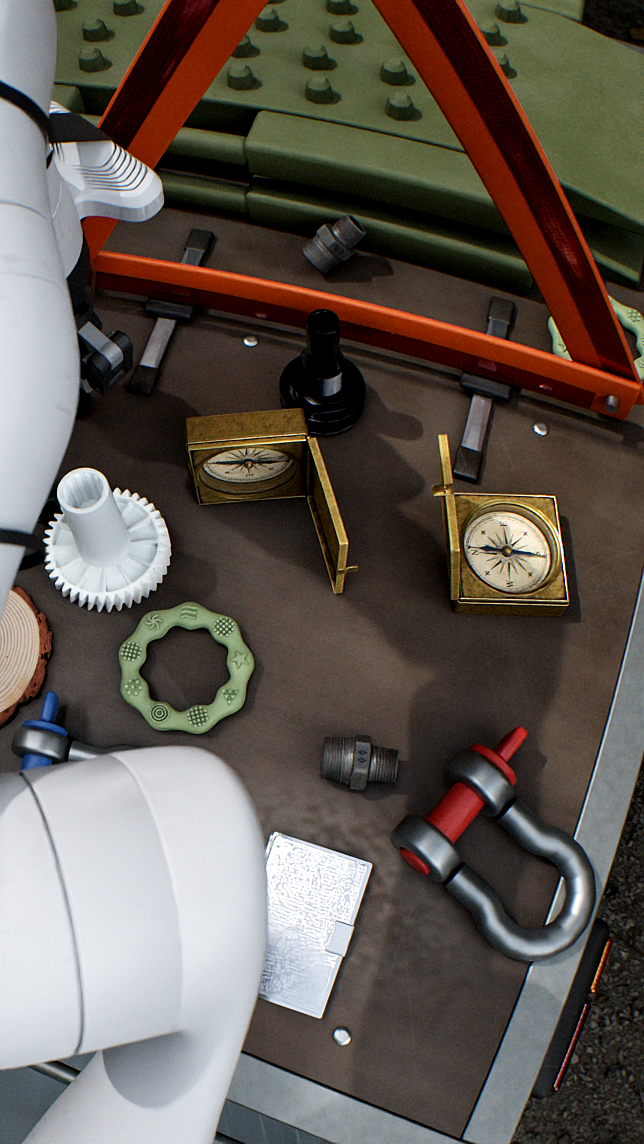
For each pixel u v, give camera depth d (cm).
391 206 61.5
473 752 53.0
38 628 64.6
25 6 26.9
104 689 63.3
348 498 61.6
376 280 64.2
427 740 57.3
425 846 52.2
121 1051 37.5
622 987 103.8
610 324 49.0
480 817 55.5
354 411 60.5
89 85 64.9
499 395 58.9
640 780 107.9
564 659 55.8
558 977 52.3
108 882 27.8
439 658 58.0
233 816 29.0
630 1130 100.0
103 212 45.2
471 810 53.1
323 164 58.6
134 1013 28.8
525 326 60.5
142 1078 35.9
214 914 28.2
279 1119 55.1
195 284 63.3
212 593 62.8
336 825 57.8
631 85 54.6
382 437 61.8
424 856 52.2
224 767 30.4
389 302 63.6
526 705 56.0
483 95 38.0
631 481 56.5
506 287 60.9
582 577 56.4
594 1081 102.5
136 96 46.7
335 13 60.6
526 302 60.8
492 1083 52.1
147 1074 35.6
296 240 66.5
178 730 61.6
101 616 64.4
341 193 62.7
